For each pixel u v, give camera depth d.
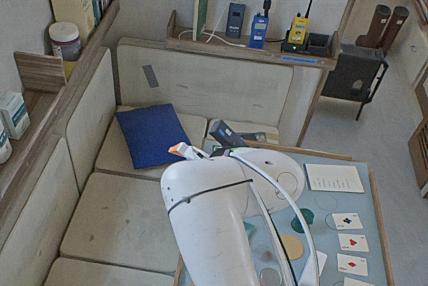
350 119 2.813
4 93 1.180
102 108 1.847
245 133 1.974
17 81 1.242
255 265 1.204
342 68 2.599
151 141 1.771
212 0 1.705
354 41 3.477
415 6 3.015
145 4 1.764
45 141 1.162
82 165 1.695
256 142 1.507
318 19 1.696
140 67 1.907
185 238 0.567
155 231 1.592
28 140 1.152
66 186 1.545
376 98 2.981
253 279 0.552
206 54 1.818
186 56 1.829
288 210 1.341
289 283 0.555
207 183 0.571
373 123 2.799
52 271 1.465
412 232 2.227
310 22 1.711
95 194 1.694
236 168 0.597
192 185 0.570
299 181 0.631
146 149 1.749
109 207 1.654
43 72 1.224
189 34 1.772
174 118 1.893
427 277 2.054
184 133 1.849
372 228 1.312
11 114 1.088
